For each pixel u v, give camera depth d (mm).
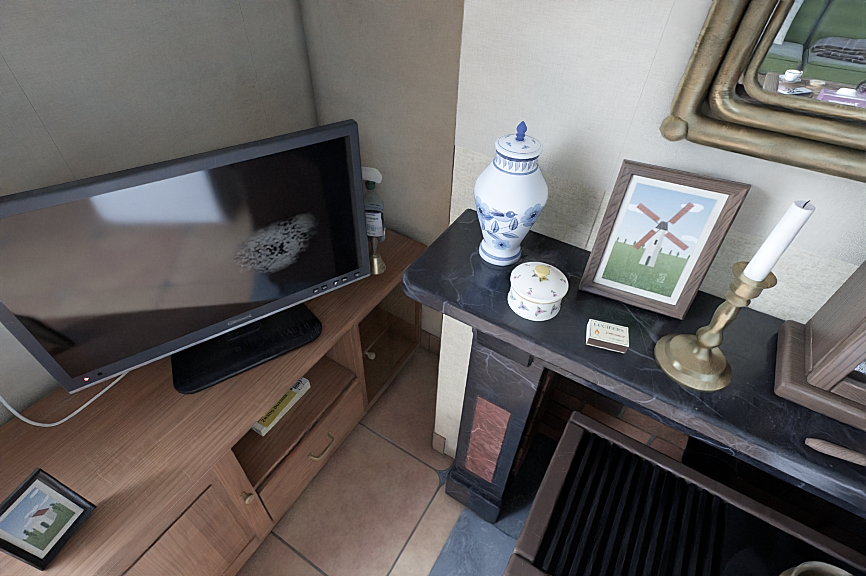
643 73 625
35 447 1008
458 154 864
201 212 931
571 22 636
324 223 1119
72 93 932
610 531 819
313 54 1392
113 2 934
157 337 1050
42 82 886
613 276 723
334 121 1508
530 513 825
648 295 715
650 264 693
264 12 1227
